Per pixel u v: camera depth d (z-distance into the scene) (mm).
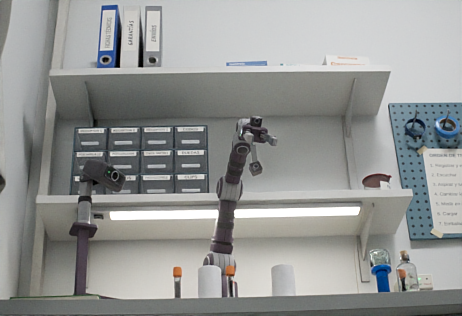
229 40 2576
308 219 2114
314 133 2397
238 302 1428
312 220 2120
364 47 2576
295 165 2337
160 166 2080
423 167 2322
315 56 2551
